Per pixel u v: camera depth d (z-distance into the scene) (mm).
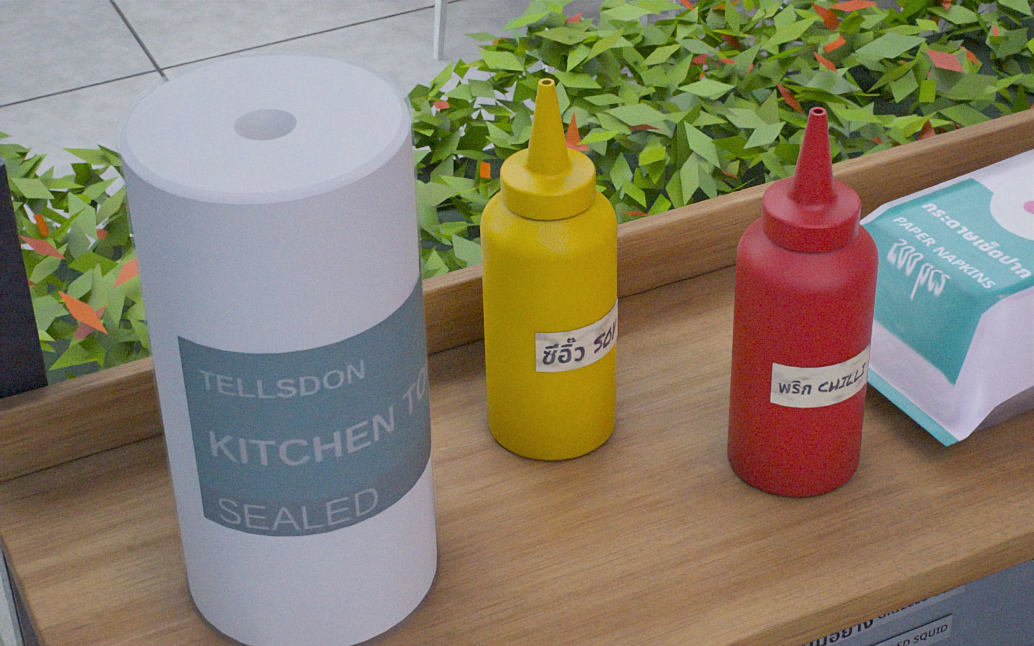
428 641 851
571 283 887
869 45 3155
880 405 977
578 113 3050
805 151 844
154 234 741
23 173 2901
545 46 3248
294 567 815
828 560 887
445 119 3172
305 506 796
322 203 721
